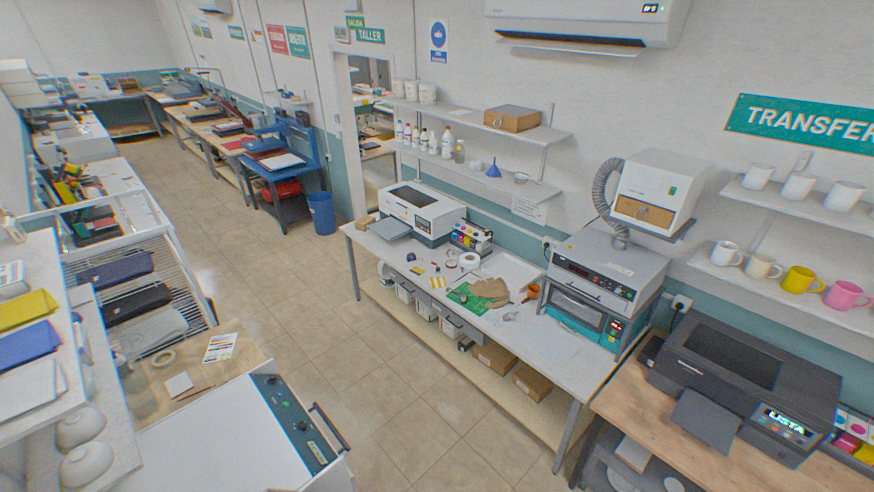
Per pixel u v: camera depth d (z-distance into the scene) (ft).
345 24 11.218
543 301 8.216
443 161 9.273
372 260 14.368
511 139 8.441
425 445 8.413
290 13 13.257
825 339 5.692
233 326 7.740
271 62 15.901
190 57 24.348
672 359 5.940
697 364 5.675
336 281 13.289
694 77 5.603
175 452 4.289
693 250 6.551
